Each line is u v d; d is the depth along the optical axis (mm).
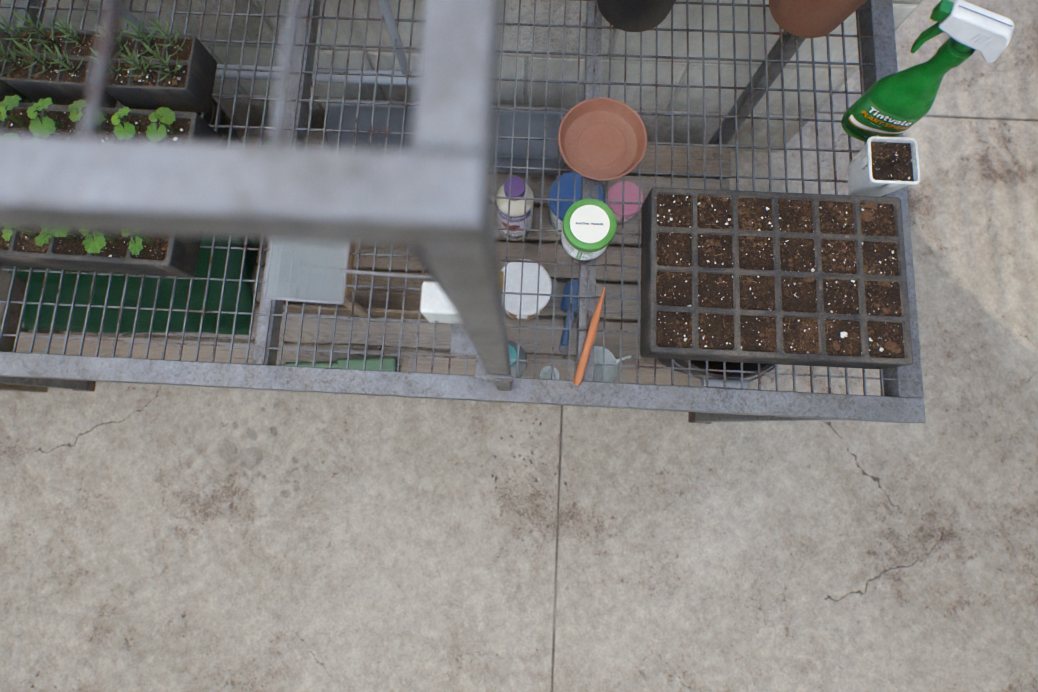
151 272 782
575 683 1424
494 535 1492
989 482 1493
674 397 756
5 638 1468
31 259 755
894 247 730
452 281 184
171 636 1461
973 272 1595
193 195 133
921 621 1436
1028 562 1456
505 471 1520
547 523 1495
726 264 730
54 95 823
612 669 1429
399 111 1301
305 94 867
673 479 1509
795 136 1679
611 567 1472
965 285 1589
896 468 1504
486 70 138
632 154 816
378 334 1370
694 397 755
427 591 1470
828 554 1468
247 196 133
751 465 1512
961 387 1539
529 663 1435
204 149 135
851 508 1488
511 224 1288
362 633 1454
